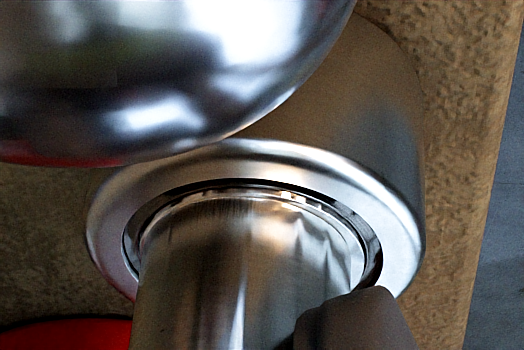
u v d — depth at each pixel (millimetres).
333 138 163
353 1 109
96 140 105
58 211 229
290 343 154
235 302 156
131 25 95
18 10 94
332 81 169
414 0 181
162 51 97
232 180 166
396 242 174
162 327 158
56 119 102
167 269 163
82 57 96
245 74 101
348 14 109
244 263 160
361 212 169
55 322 258
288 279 160
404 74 183
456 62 190
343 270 170
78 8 94
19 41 95
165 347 155
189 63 98
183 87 100
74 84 98
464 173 212
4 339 261
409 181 172
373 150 167
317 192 167
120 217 173
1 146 108
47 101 100
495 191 1654
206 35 97
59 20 94
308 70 108
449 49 188
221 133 110
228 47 98
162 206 172
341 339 135
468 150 207
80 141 105
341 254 170
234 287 157
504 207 1681
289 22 100
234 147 161
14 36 95
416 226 172
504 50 188
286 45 102
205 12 96
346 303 140
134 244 179
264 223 164
